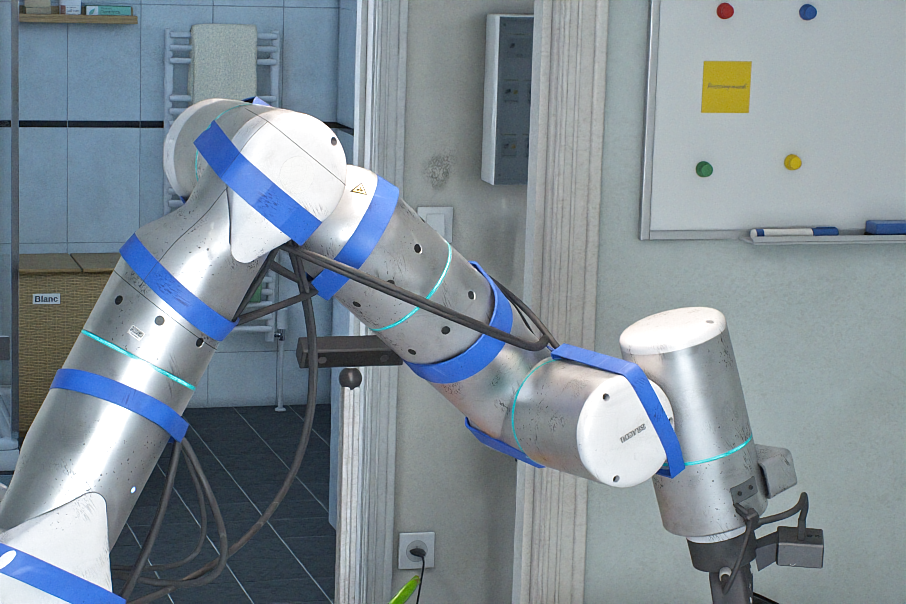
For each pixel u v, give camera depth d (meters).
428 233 2.046
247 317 1.964
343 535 2.742
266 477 7.389
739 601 2.113
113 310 1.876
